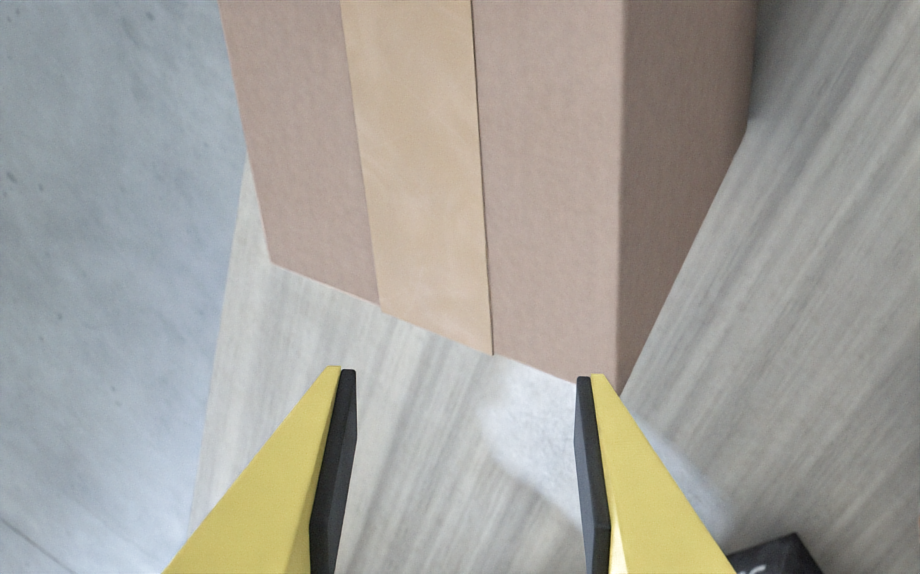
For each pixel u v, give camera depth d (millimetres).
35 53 2124
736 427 633
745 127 521
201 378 2499
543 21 347
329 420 146
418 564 827
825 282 557
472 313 428
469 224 404
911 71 482
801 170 528
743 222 556
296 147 416
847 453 613
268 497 126
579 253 392
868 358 573
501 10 350
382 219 419
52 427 2861
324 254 442
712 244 571
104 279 2433
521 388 682
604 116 358
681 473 670
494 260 409
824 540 656
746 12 472
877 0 471
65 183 2303
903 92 488
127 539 3037
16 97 2214
